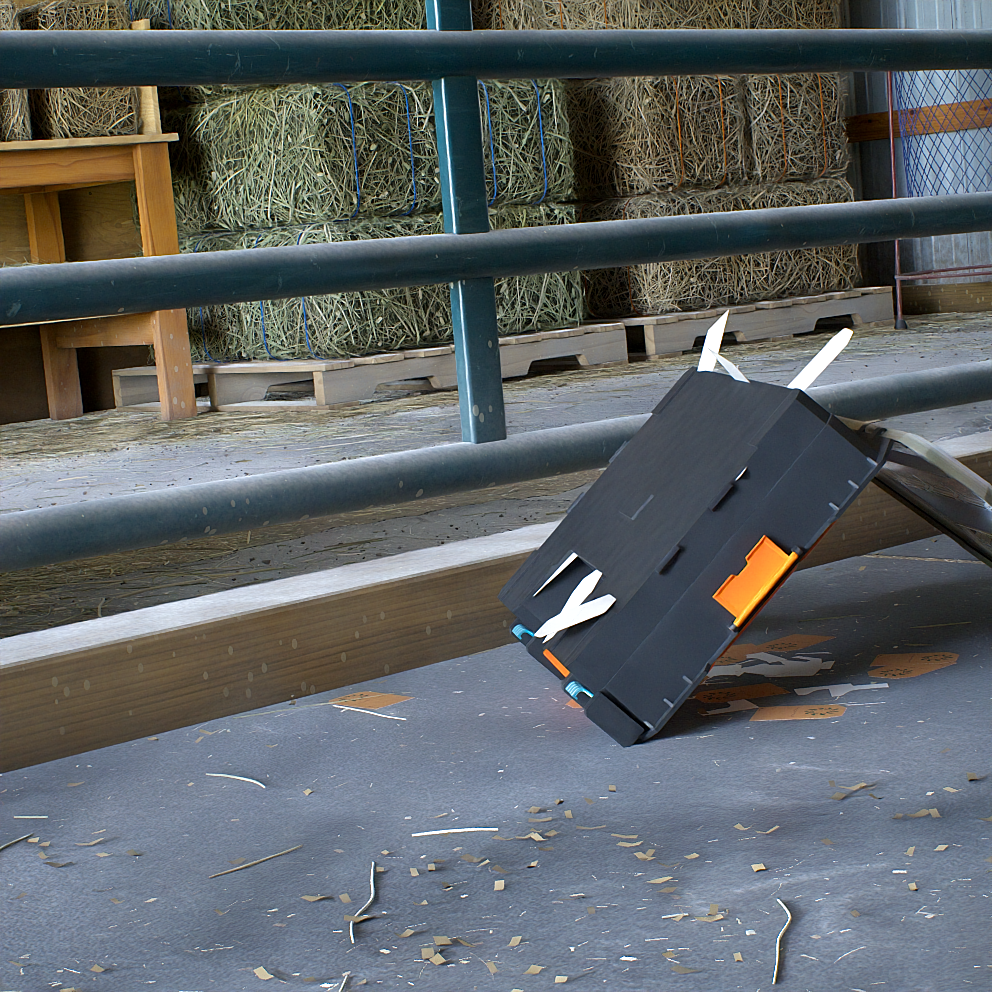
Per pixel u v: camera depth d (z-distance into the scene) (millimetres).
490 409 2382
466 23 2346
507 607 2191
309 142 5861
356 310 5928
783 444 1860
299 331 6014
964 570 2555
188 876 1598
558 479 3786
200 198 6251
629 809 1667
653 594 1858
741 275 6883
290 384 6814
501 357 6196
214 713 2125
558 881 1502
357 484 2253
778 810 1626
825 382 5305
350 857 1608
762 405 1940
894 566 2626
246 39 2156
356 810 1738
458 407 5582
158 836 1716
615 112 6710
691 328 6678
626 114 6637
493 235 2372
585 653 1855
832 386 2744
